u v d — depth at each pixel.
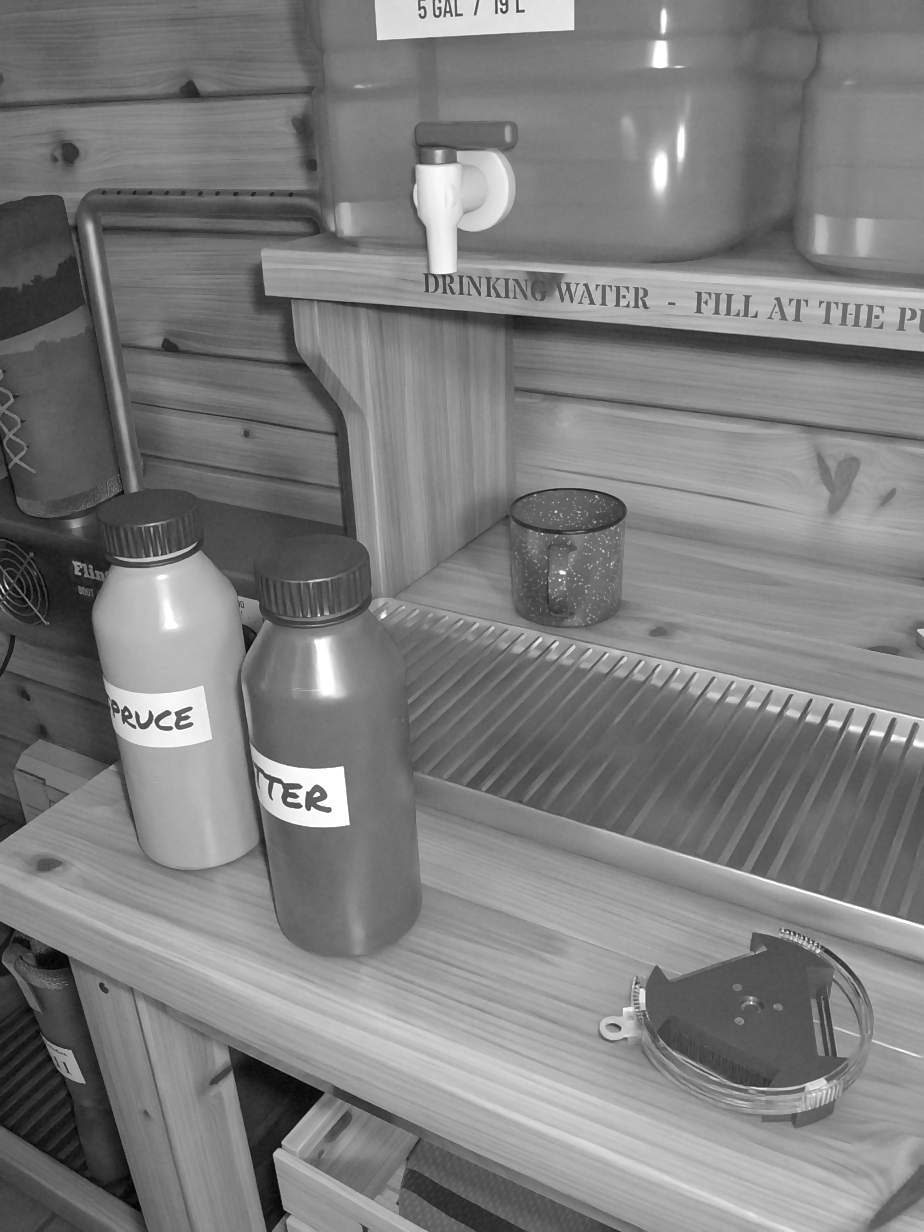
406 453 0.861
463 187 0.584
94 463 1.190
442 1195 0.917
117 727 0.568
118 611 0.534
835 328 0.551
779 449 0.923
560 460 1.033
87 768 1.610
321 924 0.523
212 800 0.577
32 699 1.658
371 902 0.520
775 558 0.926
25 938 1.085
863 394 0.870
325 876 0.508
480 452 0.964
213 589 0.548
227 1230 0.763
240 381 1.191
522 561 0.820
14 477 1.182
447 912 0.562
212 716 0.559
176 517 0.524
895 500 0.891
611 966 0.524
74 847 0.619
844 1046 0.474
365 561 0.471
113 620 0.534
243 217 1.101
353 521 1.027
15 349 1.093
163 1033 0.660
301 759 0.480
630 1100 0.455
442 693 0.715
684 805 0.626
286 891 0.524
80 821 0.640
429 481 0.899
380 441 0.827
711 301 0.577
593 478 1.024
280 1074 1.124
